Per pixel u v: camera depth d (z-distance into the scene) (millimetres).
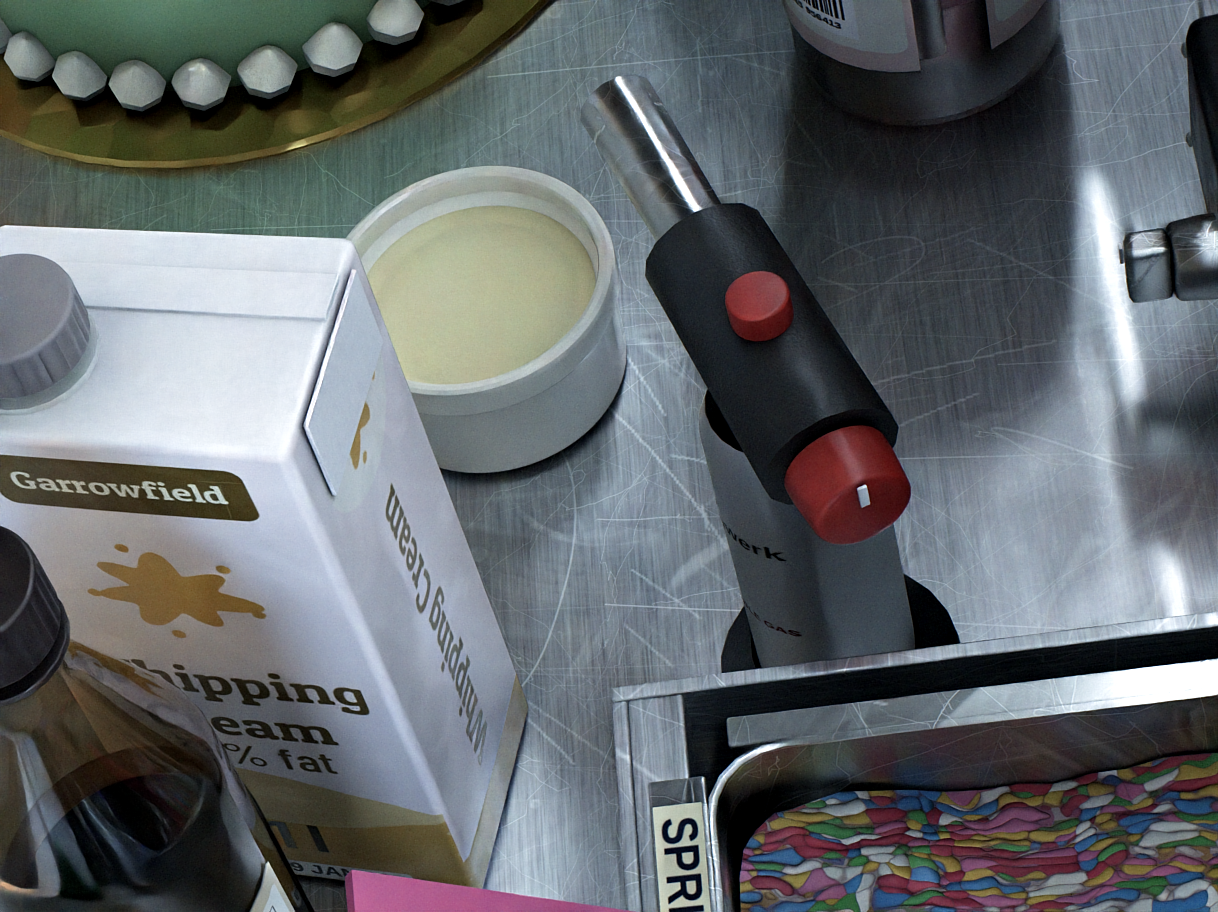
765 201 917
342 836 810
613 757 829
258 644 736
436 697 766
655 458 878
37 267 692
